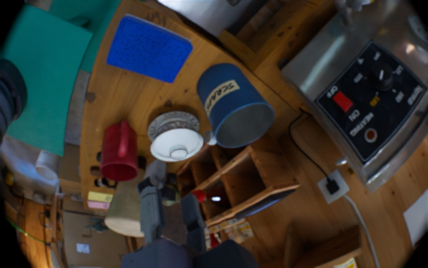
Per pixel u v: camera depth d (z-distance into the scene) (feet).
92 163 1.158
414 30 0.233
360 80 0.491
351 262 0.688
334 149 1.468
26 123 0.859
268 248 1.675
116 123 0.964
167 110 1.051
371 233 0.850
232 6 1.324
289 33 0.872
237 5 1.326
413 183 0.639
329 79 0.704
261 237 1.806
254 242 1.850
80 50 0.804
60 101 0.988
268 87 1.203
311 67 0.796
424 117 0.269
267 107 0.841
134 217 0.762
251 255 0.184
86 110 0.787
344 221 1.145
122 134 0.795
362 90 0.482
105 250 3.721
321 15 0.779
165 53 0.632
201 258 0.166
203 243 0.302
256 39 1.207
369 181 0.451
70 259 2.433
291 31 0.862
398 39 0.359
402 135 0.369
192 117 1.079
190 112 1.138
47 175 3.274
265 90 1.216
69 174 3.474
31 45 0.486
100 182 1.305
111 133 0.901
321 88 0.735
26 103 0.736
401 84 0.330
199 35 0.749
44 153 3.069
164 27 0.641
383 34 0.435
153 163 0.426
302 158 1.737
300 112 1.665
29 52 0.507
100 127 0.928
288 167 1.315
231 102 0.709
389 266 0.455
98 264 3.117
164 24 0.629
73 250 2.777
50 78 0.791
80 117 3.631
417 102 0.264
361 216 1.020
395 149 0.390
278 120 1.626
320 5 0.713
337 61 0.674
